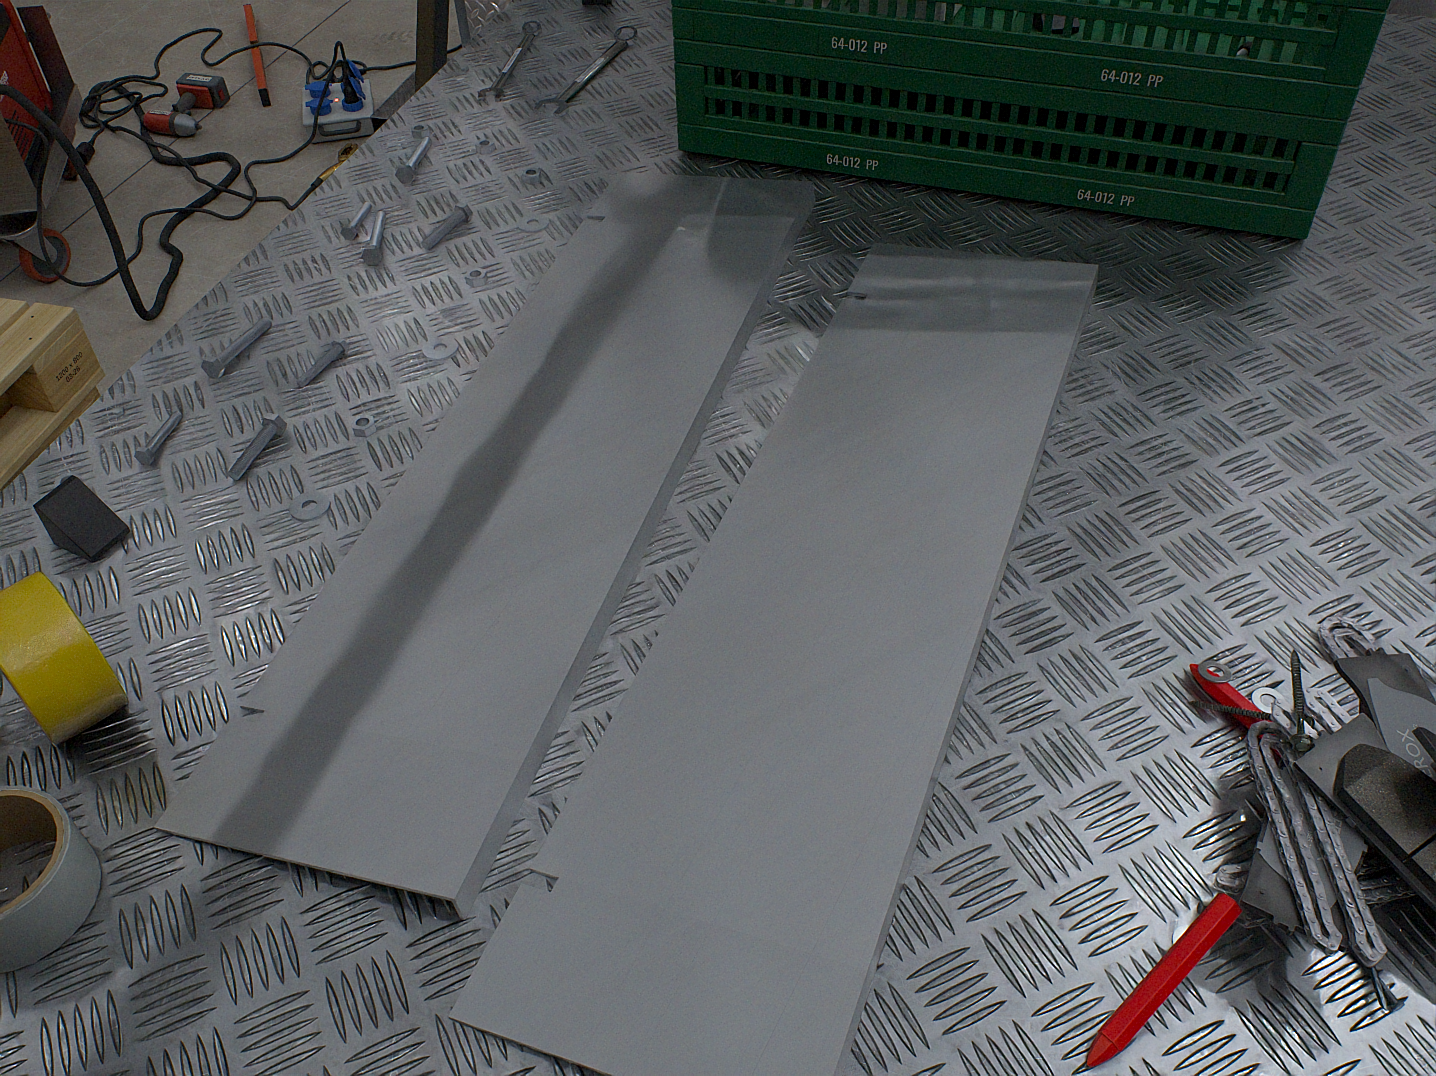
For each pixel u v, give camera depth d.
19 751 0.799
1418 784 0.694
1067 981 0.680
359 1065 0.657
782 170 1.270
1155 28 1.073
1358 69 1.043
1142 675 0.821
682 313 1.077
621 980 0.674
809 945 0.676
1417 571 0.879
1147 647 0.837
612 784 0.766
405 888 0.706
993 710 0.804
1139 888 0.717
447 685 0.808
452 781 0.753
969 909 0.710
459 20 3.456
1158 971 0.657
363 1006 0.679
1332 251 1.151
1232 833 0.740
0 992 0.689
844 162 1.244
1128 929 0.700
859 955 0.669
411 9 4.025
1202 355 1.050
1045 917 0.706
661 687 0.817
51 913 0.690
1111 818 0.748
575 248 1.173
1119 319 1.087
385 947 0.702
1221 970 0.682
